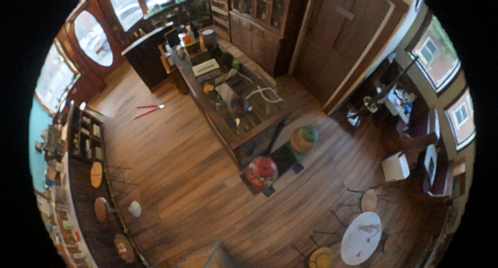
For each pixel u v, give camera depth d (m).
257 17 1.770
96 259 0.516
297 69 2.292
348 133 2.144
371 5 0.594
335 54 1.473
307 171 1.928
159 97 2.280
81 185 0.968
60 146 0.771
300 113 2.222
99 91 2.332
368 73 1.252
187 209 1.711
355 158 2.003
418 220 1.485
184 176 1.856
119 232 1.258
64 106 0.838
